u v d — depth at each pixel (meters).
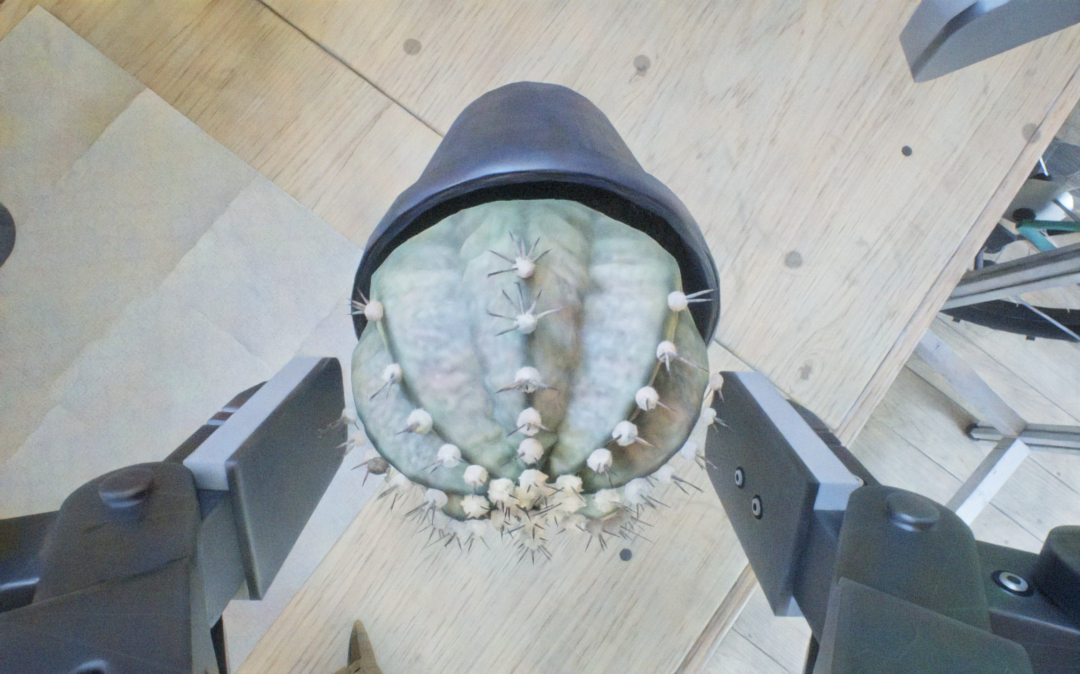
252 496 0.073
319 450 0.095
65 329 0.310
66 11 0.330
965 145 0.349
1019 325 1.118
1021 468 1.246
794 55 0.350
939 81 0.353
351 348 0.316
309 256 0.320
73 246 0.314
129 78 0.327
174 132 0.325
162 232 0.317
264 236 0.321
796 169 0.342
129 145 0.322
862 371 0.331
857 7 0.356
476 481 0.079
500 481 0.081
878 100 0.350
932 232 0.342
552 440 0.081
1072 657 0.055
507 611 0.306
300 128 0.330
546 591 0.308
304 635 0.300
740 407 0.092
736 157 0.341
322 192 0.326
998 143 0.351
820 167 0.343
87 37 0.329
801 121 0.346
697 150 0.340
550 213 0.083
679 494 0.318
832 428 0.329
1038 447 1.086
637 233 0.089
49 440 0.303
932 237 0.342
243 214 0.321
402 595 0.305
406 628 0.303
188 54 0.331
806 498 0.070
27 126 0.320
